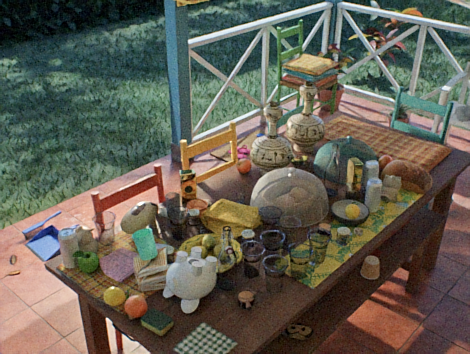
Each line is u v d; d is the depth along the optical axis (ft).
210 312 6.374
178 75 13.282
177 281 6.247
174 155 14.560
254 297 6.607
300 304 6.522
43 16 24.527
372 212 8.191
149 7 28.764
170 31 12.851
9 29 23.575
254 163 8.915
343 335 9.432
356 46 24.130
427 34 25.848
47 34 24.976
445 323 9.734
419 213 10.054
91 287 6.686
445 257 11.366
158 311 6.219
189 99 13.848
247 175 9.122
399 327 9.624
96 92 18.510
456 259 11.306
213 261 6.396
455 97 19.241
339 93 17.327
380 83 20.243
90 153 15.032
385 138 10.297
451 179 9.239
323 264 7.157
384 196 8.387
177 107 13.752
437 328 9.625
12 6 23.322
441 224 9.852
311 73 15.119
